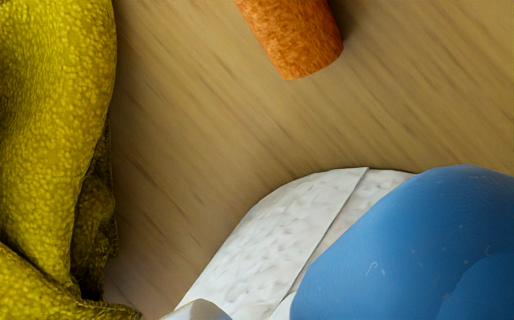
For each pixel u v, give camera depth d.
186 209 0.391
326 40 0.323
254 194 0.377
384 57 0.335
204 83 0.363
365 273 0.106
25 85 0.378
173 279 0.410
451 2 0.319
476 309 0.101
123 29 0.365
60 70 0.360
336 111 0.350
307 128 0.357
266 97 0.357
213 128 0.371
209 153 0.376
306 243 0.329
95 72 0.358
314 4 0.320
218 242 0.393
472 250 0.102
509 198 0.106
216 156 0.376
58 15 0.360
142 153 0.387
